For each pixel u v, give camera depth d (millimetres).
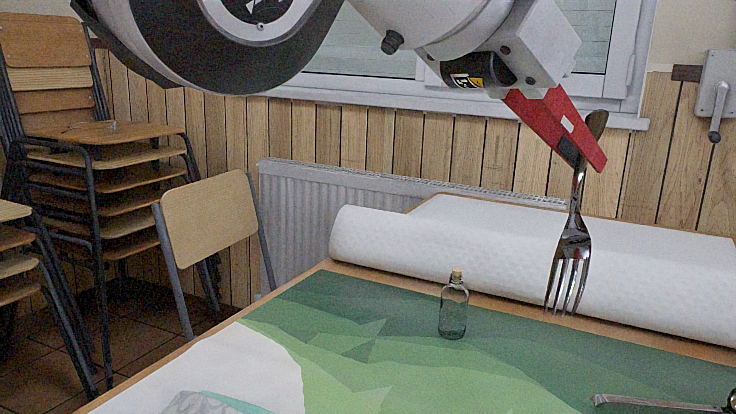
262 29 228
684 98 1436
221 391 664
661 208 1519
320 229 1906
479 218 1382
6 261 1547
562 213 1452
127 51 278
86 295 2400
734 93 1343
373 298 923
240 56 232
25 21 1867
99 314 1770
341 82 1959
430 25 295
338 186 1835
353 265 1059
